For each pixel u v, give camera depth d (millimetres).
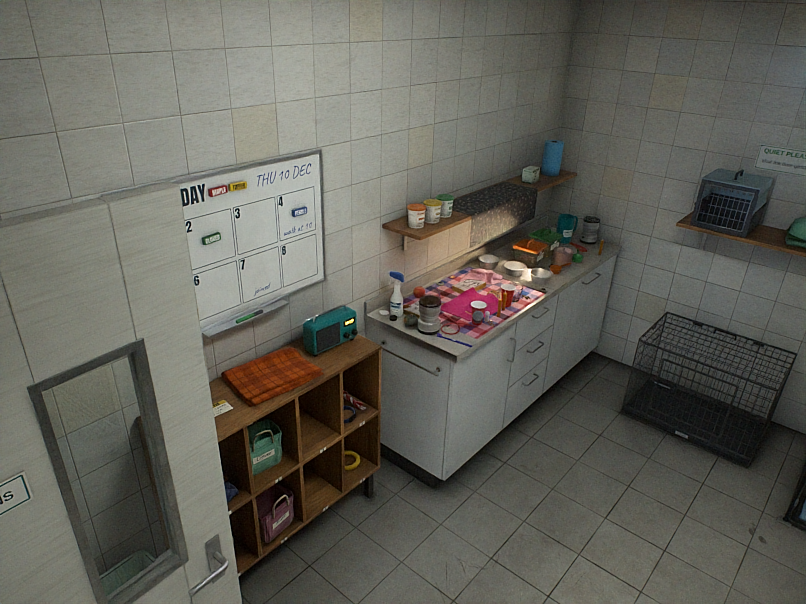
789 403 3711
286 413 2478
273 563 2774
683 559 2852
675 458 3487
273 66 2195
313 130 2438
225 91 2080
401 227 2925
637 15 3540
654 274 4005
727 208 3276
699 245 3750
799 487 2971
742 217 3507
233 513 2574
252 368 2489
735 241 3603
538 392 3779
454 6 2850
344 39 2407
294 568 2753
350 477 2985
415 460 3237
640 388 3713
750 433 3349
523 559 2830
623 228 4040
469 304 3150
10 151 1642
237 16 2023
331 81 2427
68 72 1688
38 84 1641
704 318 3883
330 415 2724
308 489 2906
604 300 4192
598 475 3346
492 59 3226
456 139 3212
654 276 4010
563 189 4234
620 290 4207
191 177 2069
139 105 1870
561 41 3722
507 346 3188
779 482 3331
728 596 2678
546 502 3156
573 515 3080
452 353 2765
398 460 3341
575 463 3428
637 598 2658
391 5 2541
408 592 2657
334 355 2649
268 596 2621
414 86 2819
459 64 3023
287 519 2675
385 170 2856
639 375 3925
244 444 2264
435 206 2941
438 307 2856
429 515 3056
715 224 3431
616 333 4341
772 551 2906
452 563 2800
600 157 3979
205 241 2185
